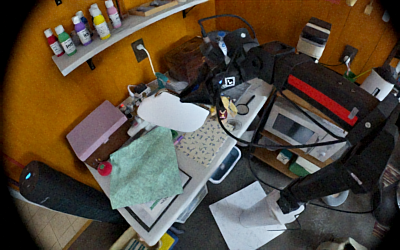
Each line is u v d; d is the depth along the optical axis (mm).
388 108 133
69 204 523
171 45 914
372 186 151
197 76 381
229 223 1079
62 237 969
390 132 116
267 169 1323
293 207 385
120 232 1051
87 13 465
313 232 980
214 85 374
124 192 541
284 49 255
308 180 305
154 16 512
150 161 614
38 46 375
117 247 763
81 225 1056
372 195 1053
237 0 896
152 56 845
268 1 788
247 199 1176
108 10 429
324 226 992
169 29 838
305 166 1018
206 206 1175
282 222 448
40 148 523
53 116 534
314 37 519
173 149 644
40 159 536
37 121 478
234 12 972
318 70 210
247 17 945
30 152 484
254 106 771
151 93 859
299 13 731
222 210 1139
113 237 1023
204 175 586
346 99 168
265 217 533
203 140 672
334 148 739
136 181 566
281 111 835
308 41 524
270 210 485
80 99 617
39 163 427
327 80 191
